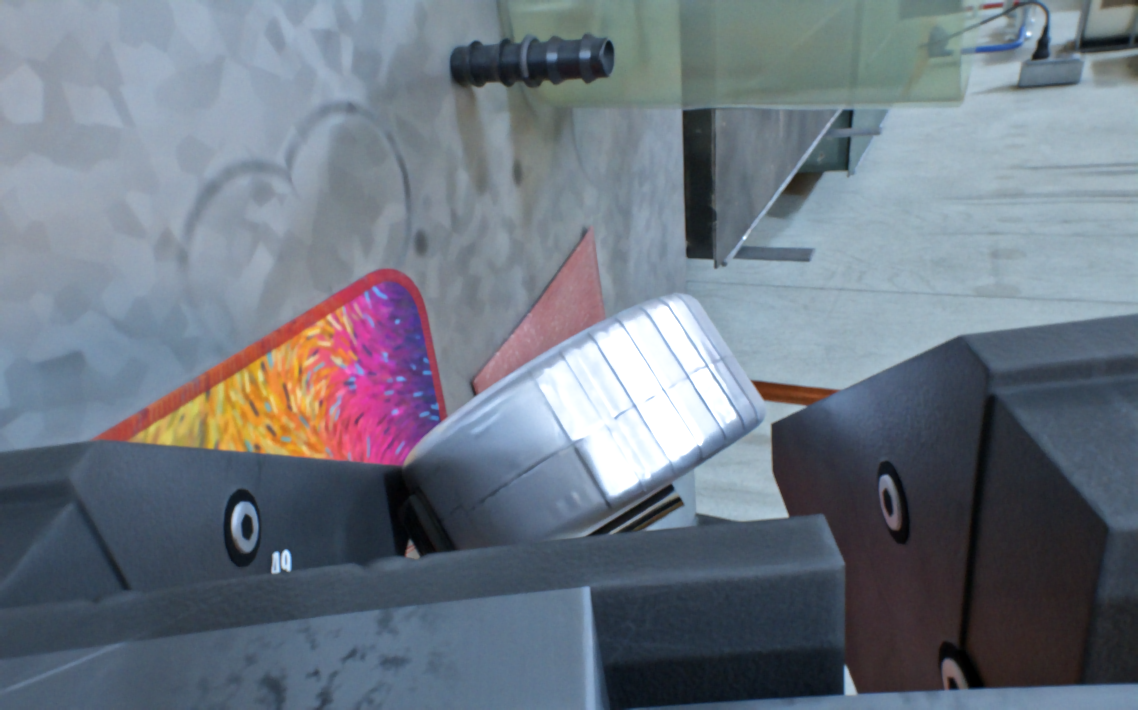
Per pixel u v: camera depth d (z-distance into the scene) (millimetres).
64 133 191
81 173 195
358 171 276
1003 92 1833
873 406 90
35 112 186
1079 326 64
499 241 362
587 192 439
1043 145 1485
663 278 565
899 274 1098
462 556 50
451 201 326
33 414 191
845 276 1113
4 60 180
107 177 201
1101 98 1684
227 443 237
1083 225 1163
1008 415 61
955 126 1663
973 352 64
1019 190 1311
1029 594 62
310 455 267
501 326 372
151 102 209
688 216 649
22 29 183
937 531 76
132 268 208
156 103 210
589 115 431
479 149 340
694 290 1131
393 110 289
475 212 342
